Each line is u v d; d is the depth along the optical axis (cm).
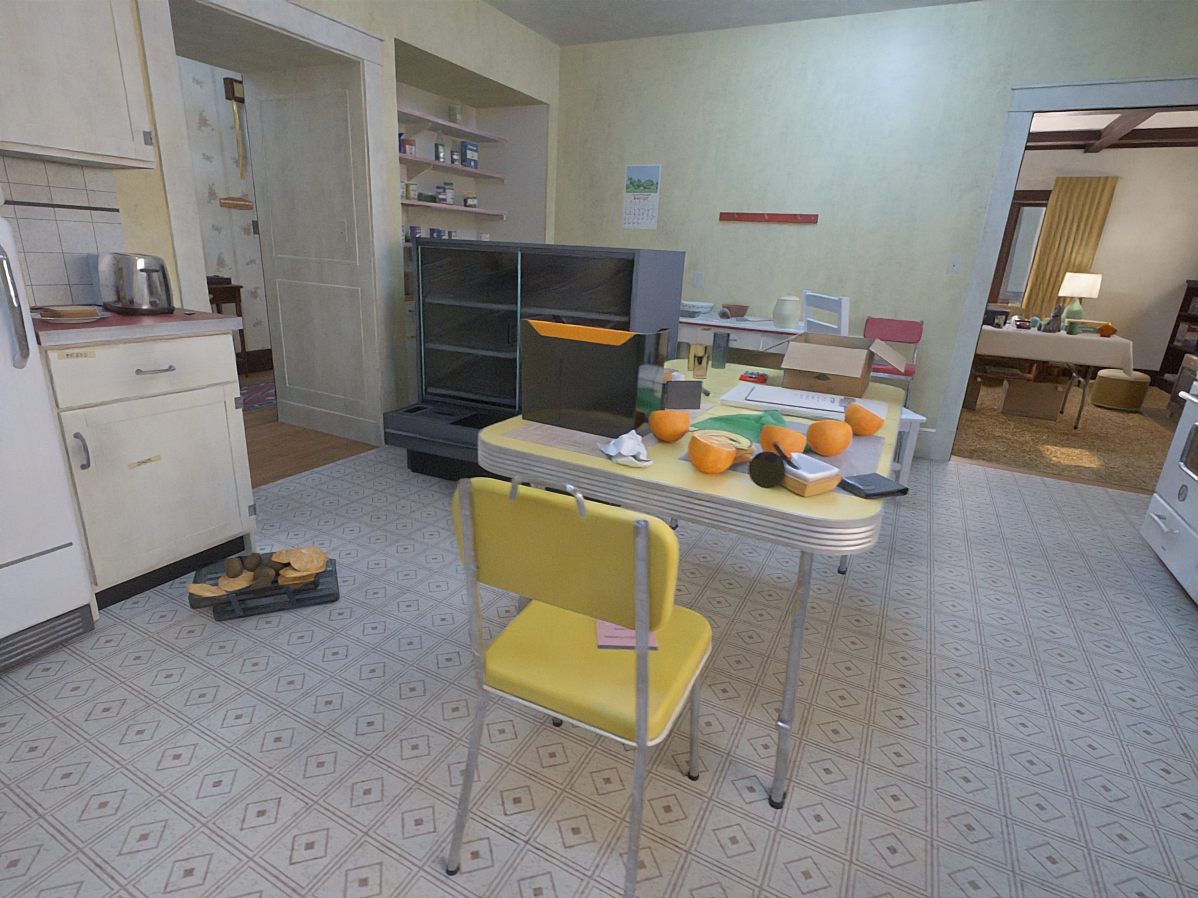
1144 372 718.1
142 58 228.8
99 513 187.6
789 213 410.0
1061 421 528.1
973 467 392.4
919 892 124.7
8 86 175.7
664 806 140.6
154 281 204.5
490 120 483.6
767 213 415.9
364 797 138.8
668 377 211.2
